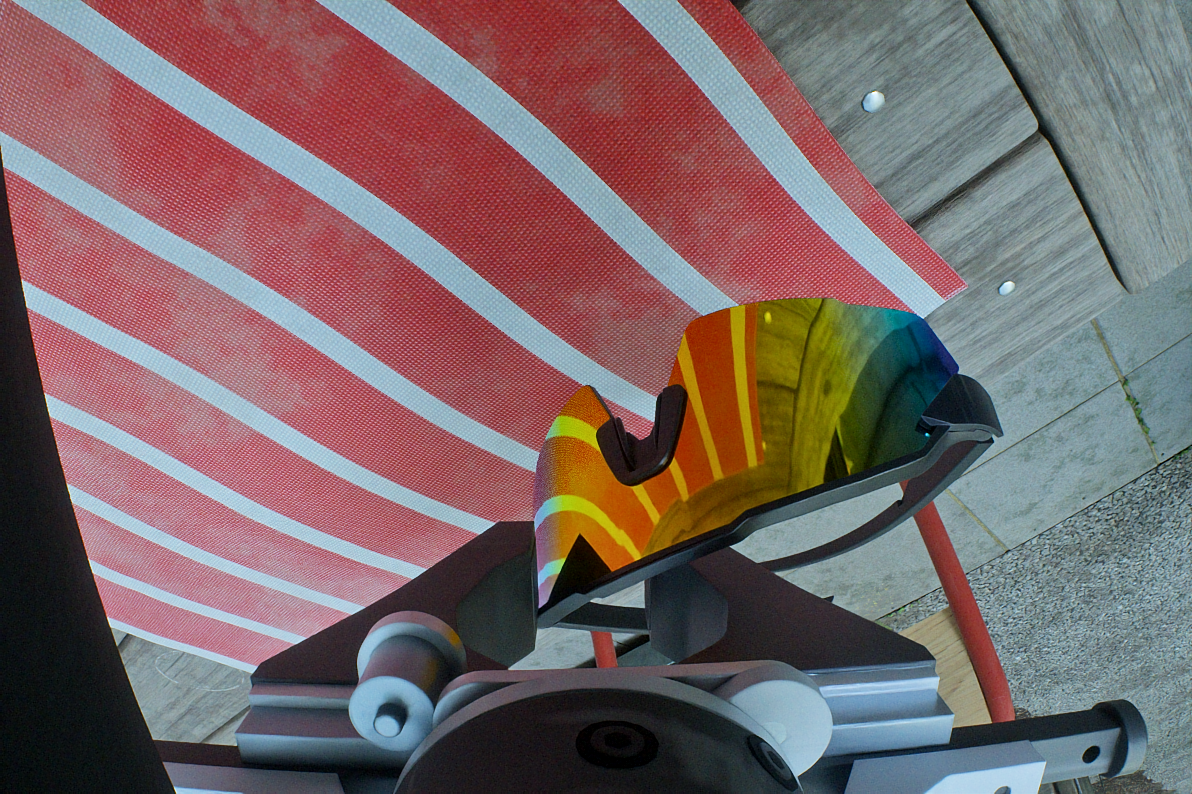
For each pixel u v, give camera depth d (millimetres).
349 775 108
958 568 614
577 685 89
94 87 176
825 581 1915
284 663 123
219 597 376
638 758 75
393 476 316
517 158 213
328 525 337
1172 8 179
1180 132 214
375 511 333
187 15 167
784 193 229
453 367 273
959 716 572
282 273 234
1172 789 5806
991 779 103
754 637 131
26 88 170
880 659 121
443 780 79
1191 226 245
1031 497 1718
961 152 221
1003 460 1593
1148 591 2244
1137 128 213
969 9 185
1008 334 285
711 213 233
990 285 265
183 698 473
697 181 224
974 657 578
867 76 201
